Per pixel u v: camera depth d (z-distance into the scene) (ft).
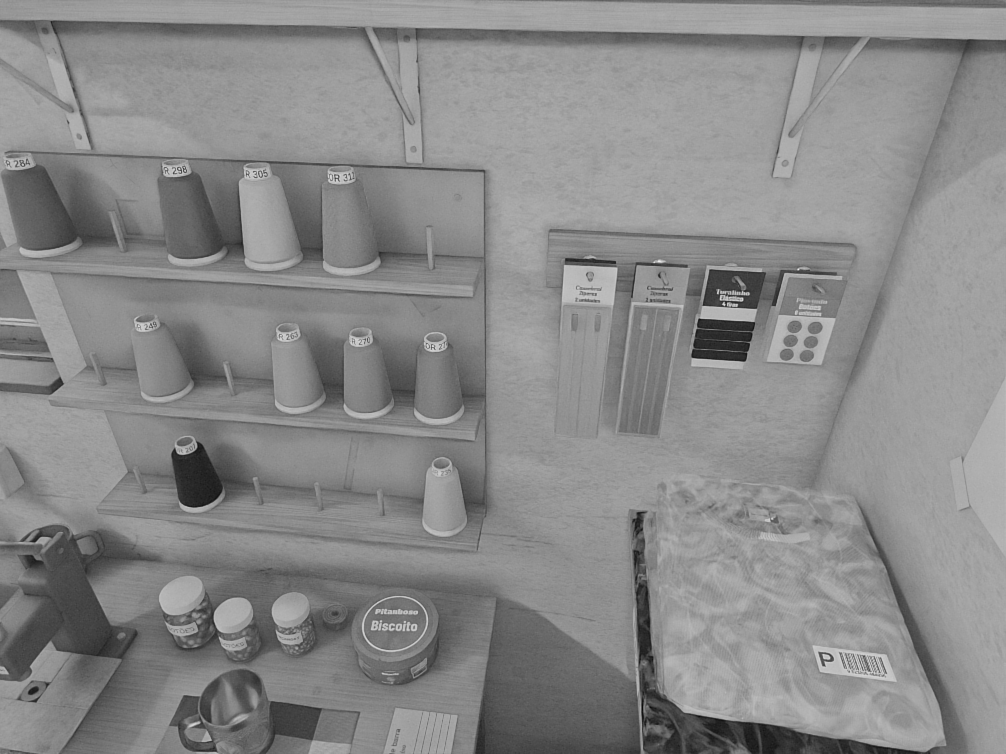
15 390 3.218
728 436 2.958
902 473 2.257
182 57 2.366
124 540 3.864
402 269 2.487
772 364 2.739
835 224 2.403
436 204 2.503
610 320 2.493
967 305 1.957
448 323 2.775
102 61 2.407
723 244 2.446
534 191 2.471
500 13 1.472
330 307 2.802
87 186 2.637
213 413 2.839
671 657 1.941
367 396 2.745
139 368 2.826
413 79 2.296
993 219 1.864
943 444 2.029
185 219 2.422
